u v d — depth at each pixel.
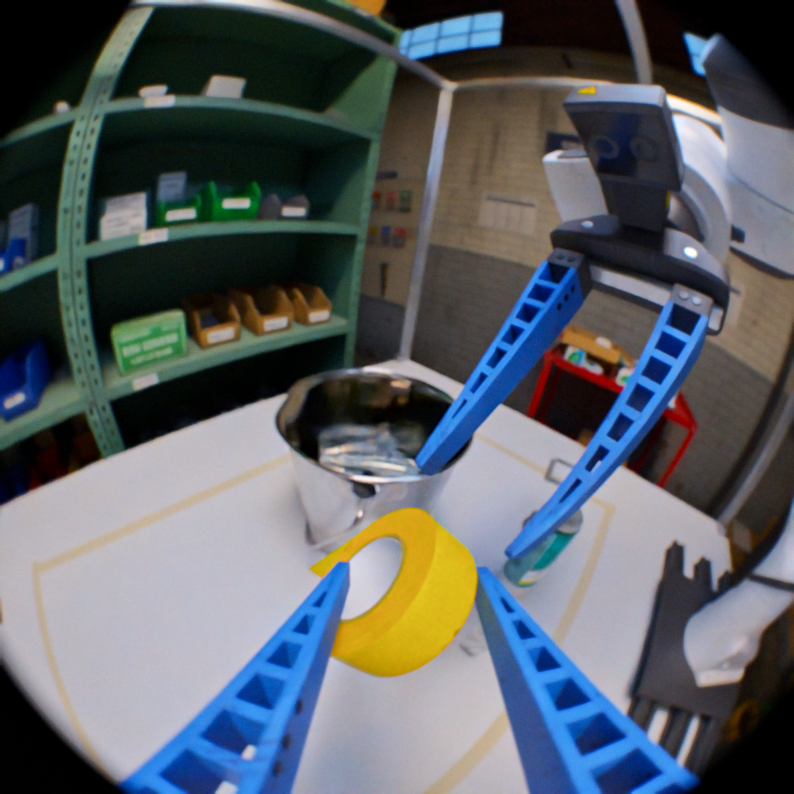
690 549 0.464
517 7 0.770
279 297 0.984
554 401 2.057
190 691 0.185
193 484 0.501
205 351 0.759
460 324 2.373
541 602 0.398
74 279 0.343
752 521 1.055
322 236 1.105
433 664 0.306
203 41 0.322
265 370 1.407
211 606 0.312
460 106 1.635
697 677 0.160
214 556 0.387
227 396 1.225
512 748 0.181
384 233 2.476
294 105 0.814
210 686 0.205
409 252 2.414
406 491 0.319
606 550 0.491
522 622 0.061
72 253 0.312
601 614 0.364
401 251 2.460
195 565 0.360
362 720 0.221
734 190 0.072
